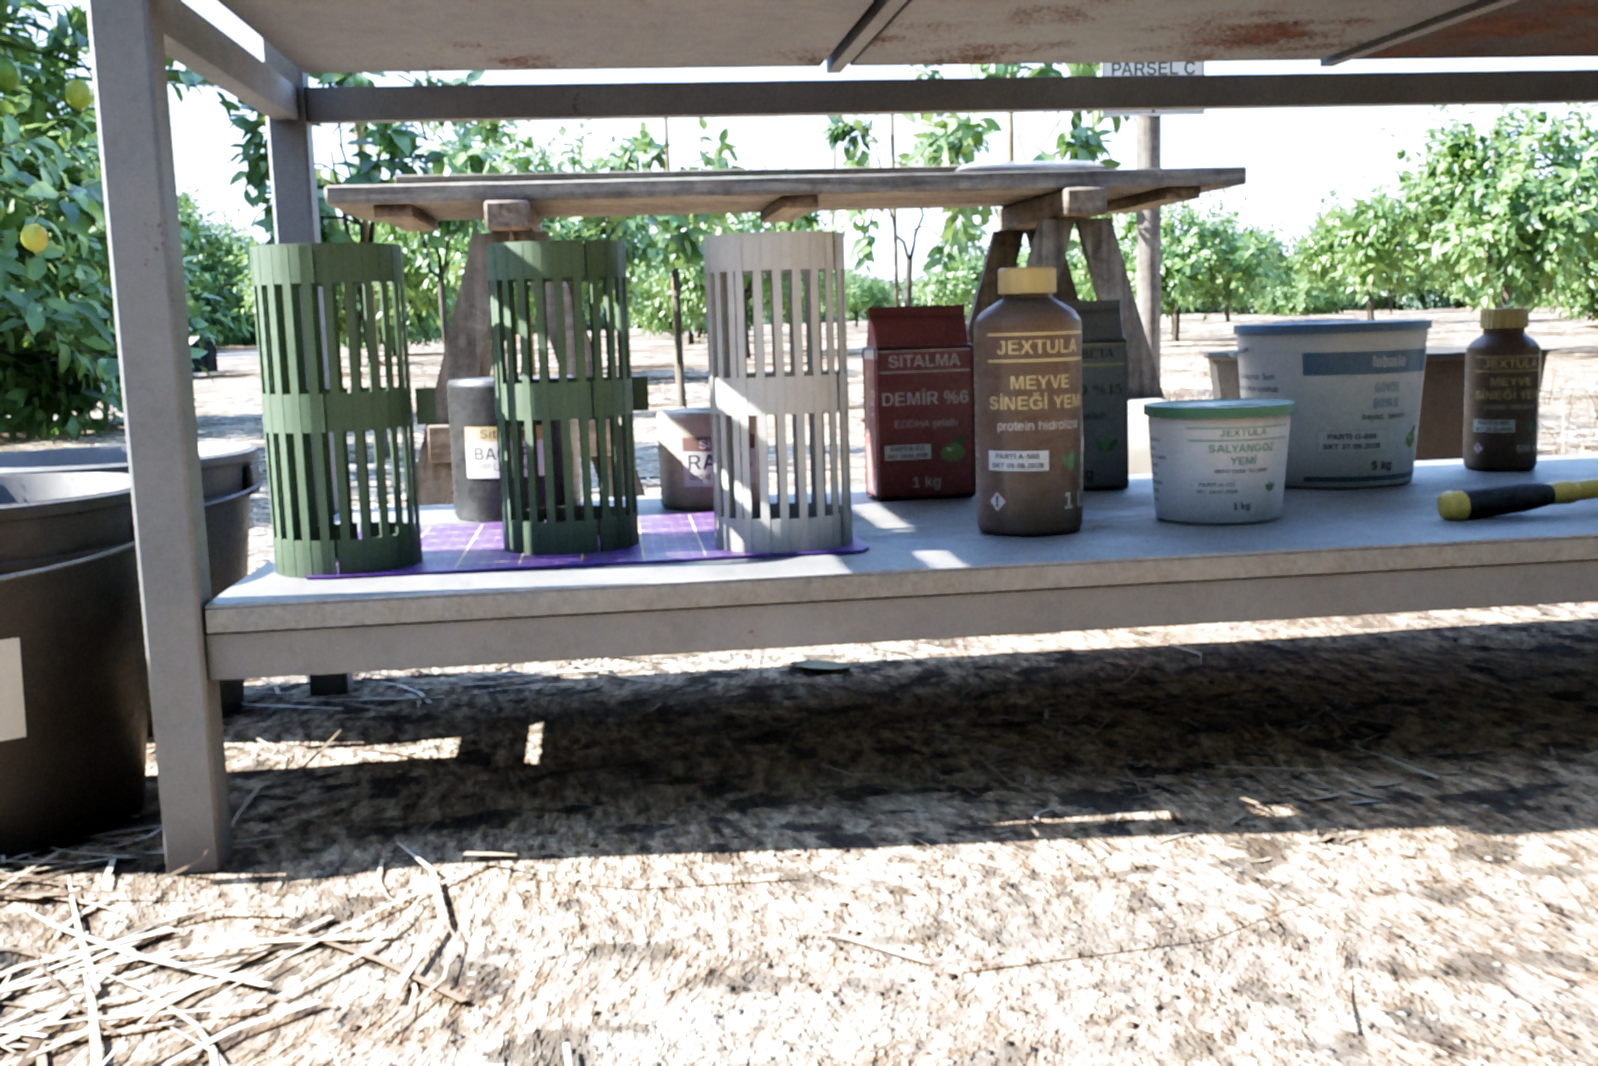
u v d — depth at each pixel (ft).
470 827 4.020
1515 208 28.852
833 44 4.890
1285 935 3.167
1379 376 5.145
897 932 3.241
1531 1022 2.759
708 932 3.277
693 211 9.306
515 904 3.471
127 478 4.424
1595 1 4.575
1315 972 2.989
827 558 4.092
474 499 5.066
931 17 4.495
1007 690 5.289
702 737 4.806
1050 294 4.369
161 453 3.605
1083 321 5.387
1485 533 4.162
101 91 3.485
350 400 3.975
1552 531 4.159
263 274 3.954
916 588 3.891
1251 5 4.468
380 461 4.037
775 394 4.099
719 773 4.423
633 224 31.708
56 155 14.251
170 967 3.190
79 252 14.155
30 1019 2.938
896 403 5.258
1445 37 5.126
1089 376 5.362
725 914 3.372
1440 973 2.969
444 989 3.010
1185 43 5.081
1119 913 3.303
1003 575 3.914
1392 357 5.143
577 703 5.294
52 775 3.896
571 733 4.898
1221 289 45.916
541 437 5.041
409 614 3.744
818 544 4.181
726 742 4.741
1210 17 4.635
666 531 4.651
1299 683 5.270
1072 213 8.404
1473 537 4.099
